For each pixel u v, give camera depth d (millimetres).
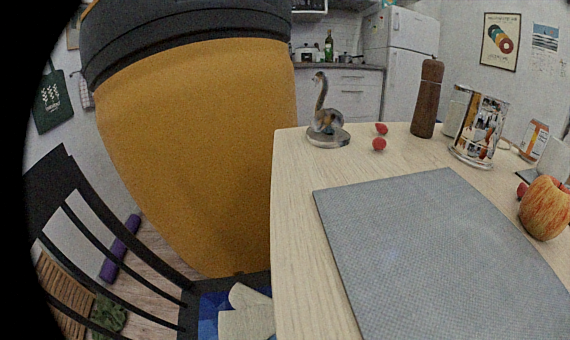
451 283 99
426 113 308
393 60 1274
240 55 378
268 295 341
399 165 246
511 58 873
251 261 742
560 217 81
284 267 125
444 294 94
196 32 264
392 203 173
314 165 245
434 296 94
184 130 357
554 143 156
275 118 568
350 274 115
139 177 359
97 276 452
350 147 292
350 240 139
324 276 119
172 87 289
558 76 477
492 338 57
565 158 135
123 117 253
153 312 515
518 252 105
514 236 121
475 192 183
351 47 1652
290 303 102
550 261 86
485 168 236
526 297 69
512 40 765
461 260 113
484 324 68
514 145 1119
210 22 265
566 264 72
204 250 594
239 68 384
